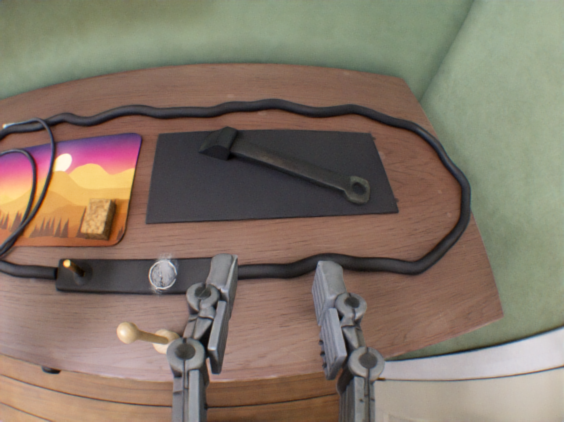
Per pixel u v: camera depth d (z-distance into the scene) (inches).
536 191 11.34
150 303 9.38
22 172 10.89
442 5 13.50
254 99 15.07
